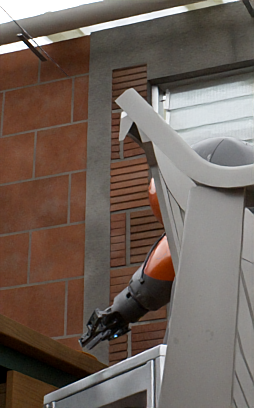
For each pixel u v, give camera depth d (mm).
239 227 684
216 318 656
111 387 1400
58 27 3750
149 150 766
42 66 3943
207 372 639
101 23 3745
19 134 3821
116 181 3581
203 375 639
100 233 3502
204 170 710
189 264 683
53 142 3756
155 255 2155
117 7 3681
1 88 3953
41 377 1888
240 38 3714
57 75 3900
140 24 3885
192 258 685
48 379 1914
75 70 3885
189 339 655
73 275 3467
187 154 724
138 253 3420
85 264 3462
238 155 1666
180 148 729
